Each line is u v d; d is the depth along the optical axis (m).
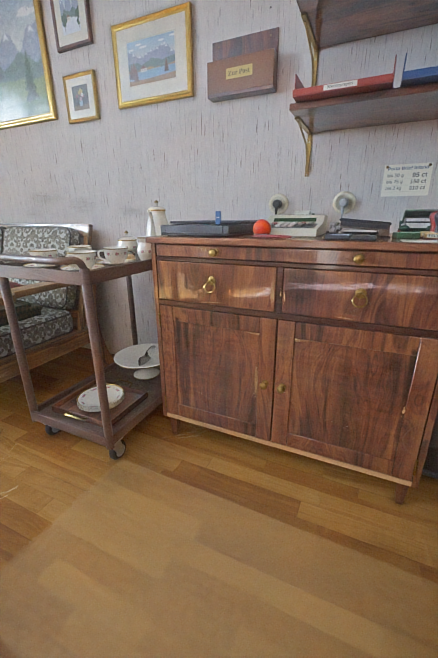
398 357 0.877
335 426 1.020
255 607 0.761
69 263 0.893
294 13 1.127
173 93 1.373
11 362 1.397
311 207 1.294
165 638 0.707
